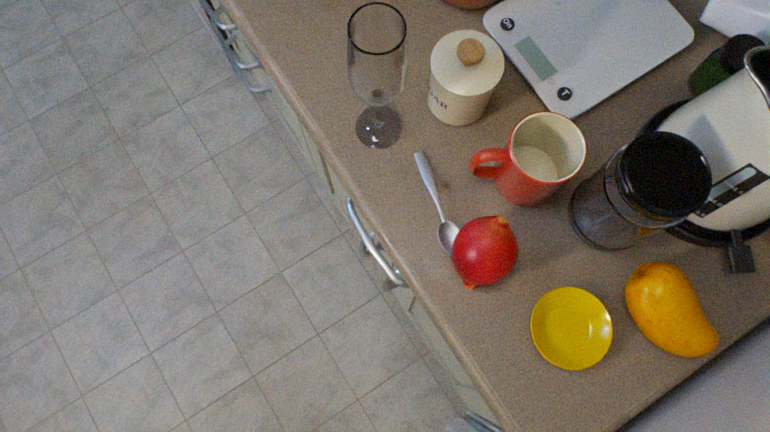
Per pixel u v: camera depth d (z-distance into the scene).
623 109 0.709
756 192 0.545
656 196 0.511
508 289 0.649
